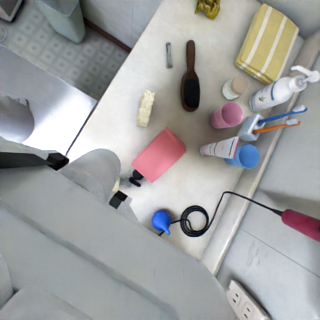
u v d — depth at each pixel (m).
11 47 1.130
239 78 0.515
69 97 0.578
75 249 0.057
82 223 0.068
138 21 0.960
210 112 0.553
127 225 0.084
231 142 0.411
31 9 1.159
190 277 0.075
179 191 0.527
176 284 0.067
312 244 0.315
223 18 0.571
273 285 0.337
